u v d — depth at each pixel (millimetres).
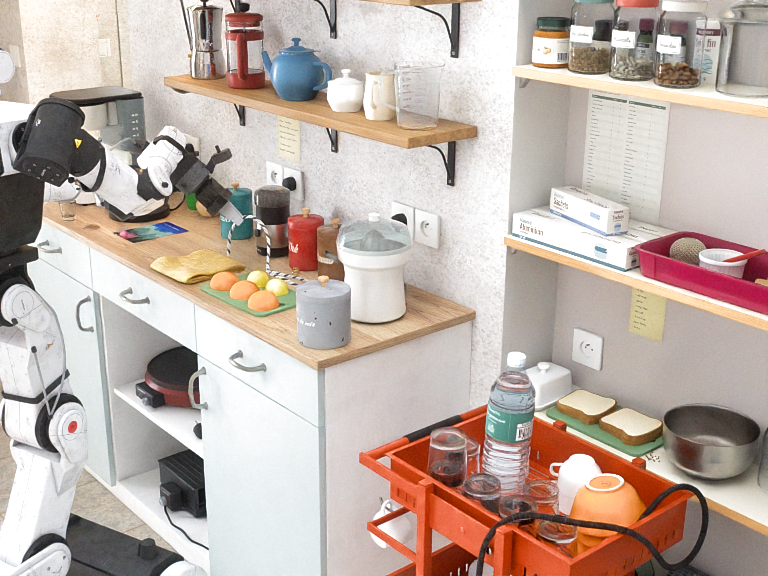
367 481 2364
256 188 3056
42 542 2496
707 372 2190
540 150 2300
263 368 2337
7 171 2121
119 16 4883
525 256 2363
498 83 2226
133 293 2793
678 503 1876
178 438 2845
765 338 2066
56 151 2049
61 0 4213
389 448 2098
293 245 2668
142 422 3220
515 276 2359
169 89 3329
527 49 2188
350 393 2255
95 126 3204
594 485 1894
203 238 2940
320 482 2270
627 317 2324
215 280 2526
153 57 3364
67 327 3215
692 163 2109
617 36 1981
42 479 2498
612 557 1794
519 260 2353
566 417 2319
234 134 3086
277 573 2505
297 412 2275
